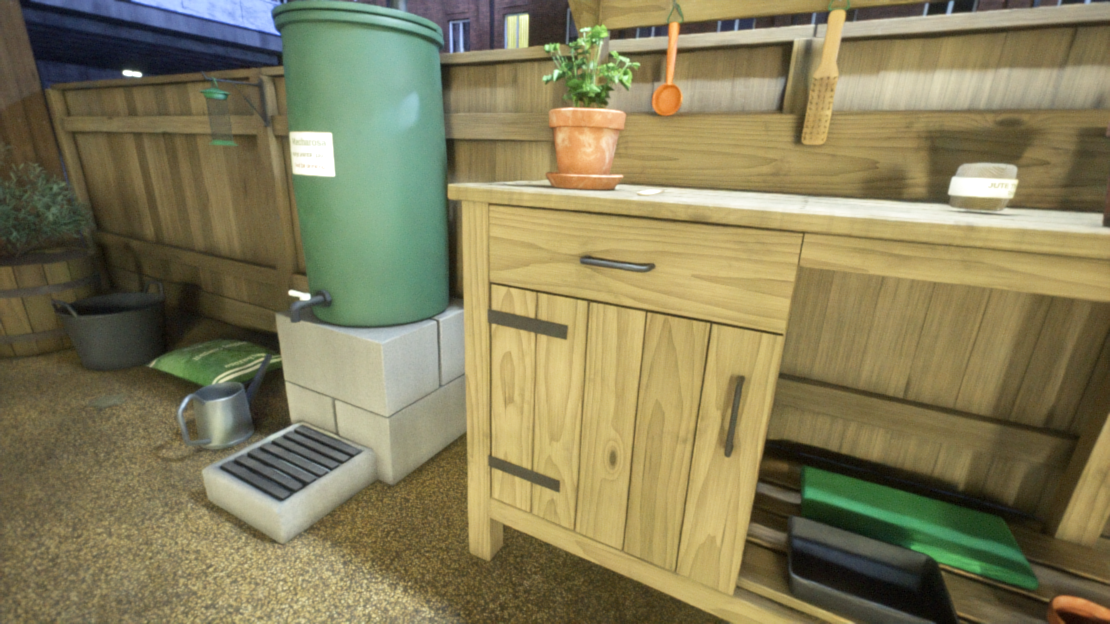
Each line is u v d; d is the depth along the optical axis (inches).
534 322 35.23
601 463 35.76
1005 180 25.52
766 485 44.00
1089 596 33.59
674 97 43.67
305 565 43.24
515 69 56.66
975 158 35.55
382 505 50.93
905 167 37.58
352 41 43.92
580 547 38.90
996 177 25.66
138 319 78.47
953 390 44.51
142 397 70.66
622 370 32.94
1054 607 28.25
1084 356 39.67
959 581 34.42
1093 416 37.29
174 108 90.66
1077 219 25.70
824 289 47.37
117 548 44.27
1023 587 33.97
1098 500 37.16
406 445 54.64
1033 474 43.28
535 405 37.31
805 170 40.76
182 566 42.65
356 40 43.96
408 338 51.89
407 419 54.02
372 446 53.71
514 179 60.46
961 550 35.85
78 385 73.40
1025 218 24.90
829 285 47.08
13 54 103.49
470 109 60.77
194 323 100.68
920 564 34.26
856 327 46.89
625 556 36.99
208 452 58.60
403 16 44.80
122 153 103.79
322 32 43.61
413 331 52.41
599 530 37.47
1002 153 34.79
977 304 42.08
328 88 44.83
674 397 31.64
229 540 45.65
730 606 33.74
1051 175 33.89
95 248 118.51
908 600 32.57
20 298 79.34
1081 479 37.35
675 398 31.63
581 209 30.52
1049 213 28.97
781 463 47.32
